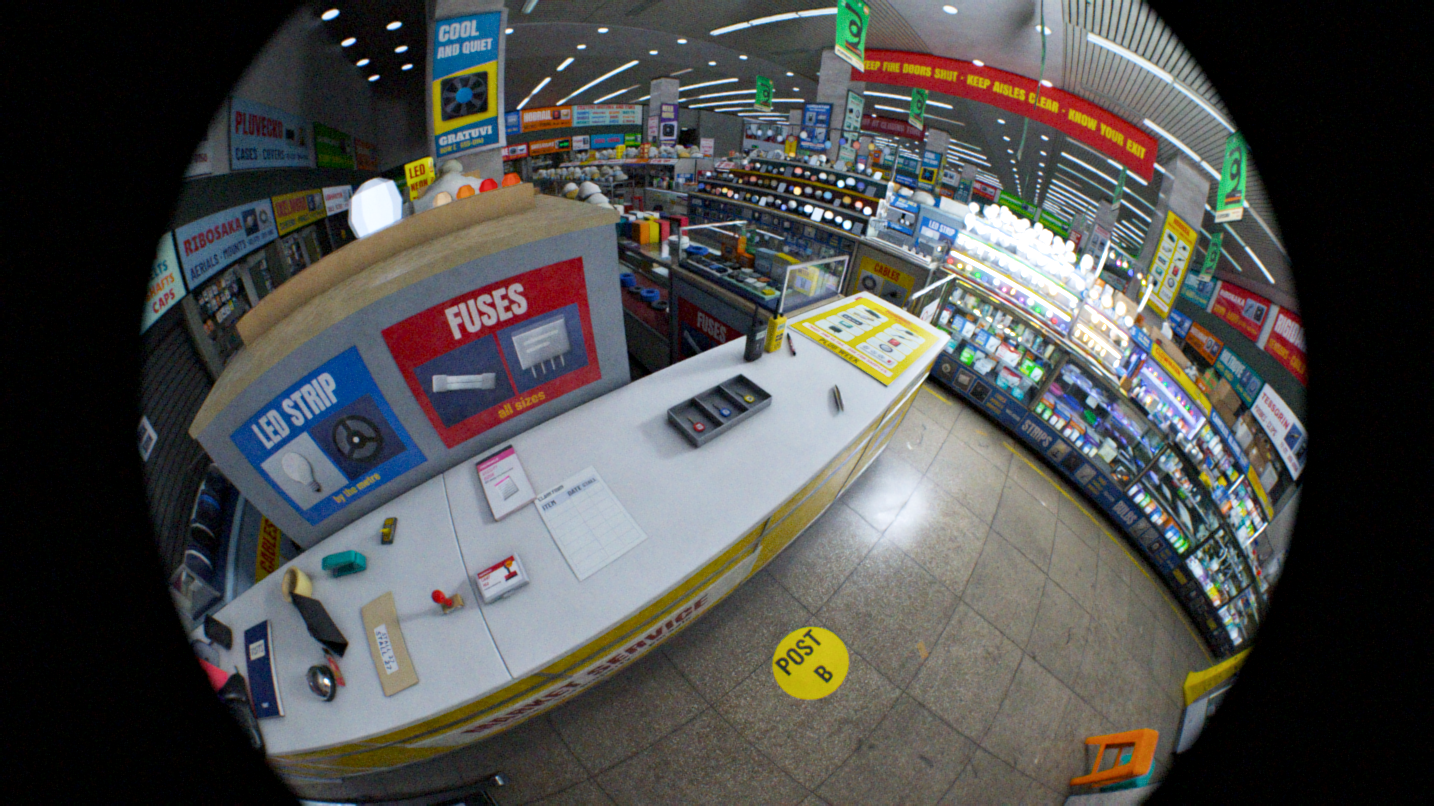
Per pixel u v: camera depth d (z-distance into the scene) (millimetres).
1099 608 934
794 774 689
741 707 927
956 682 907
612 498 607
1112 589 993
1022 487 1776
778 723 872
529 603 429
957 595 1256
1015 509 1638
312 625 174
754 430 774
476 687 293
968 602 1216
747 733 840
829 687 984
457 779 393
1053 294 1628
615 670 813
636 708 888
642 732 812
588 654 527
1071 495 1688
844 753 743
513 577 443
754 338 918
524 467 635
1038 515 1583
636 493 623
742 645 1134
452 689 273
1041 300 1735
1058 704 593
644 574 503
